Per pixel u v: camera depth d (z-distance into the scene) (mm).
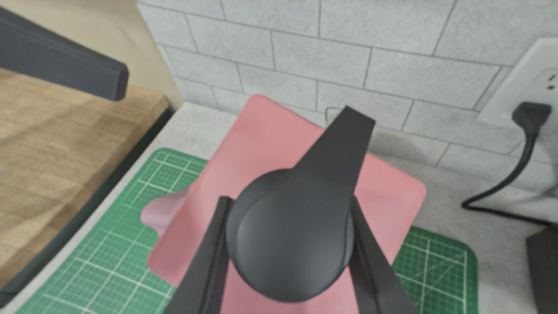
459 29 367
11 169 630
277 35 466
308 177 58
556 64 362
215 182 113
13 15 85
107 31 631
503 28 353
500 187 407
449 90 433
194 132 657
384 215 109
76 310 472
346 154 61
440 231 502
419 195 112
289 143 114
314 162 60
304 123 118
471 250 480
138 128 688
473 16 352
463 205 486
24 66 89
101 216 554
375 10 383
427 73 424
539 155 469
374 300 68
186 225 111
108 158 636
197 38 536
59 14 649
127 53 663
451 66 405
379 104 497
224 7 464
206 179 114
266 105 119
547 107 391
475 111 445
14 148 660
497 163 507
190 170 598
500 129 454
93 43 682
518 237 492
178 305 66
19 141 670
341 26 416
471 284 454
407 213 111
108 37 645
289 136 115
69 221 609
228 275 106
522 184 525
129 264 502
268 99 121
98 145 653
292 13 428
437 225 508
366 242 81
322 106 550
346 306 105
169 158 618
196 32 526
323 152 60
